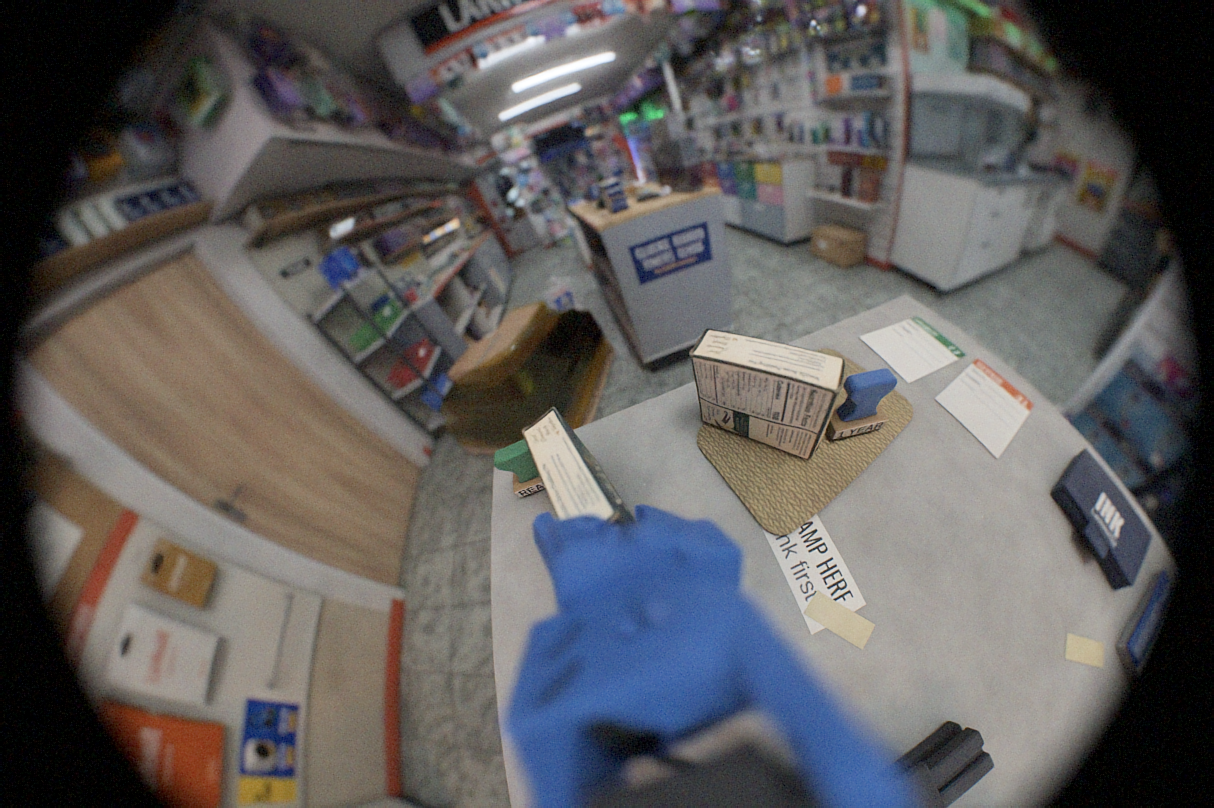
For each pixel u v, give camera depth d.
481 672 0.858
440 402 1.898
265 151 0.480
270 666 0.406
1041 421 0.100
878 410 0.180
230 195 0.493
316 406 1.169
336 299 1.138
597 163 4.713
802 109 1.357
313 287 1.198
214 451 0.561
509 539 0.253
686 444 0.258
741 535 0.189
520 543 0.247
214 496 0.515
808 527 0.171
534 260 4.794
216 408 0.602
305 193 0.985
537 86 2.139
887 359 0.224
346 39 0.541
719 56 1.492
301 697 0.434
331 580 0.856
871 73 0.637
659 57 1.787
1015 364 0.701
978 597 0.079
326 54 0.507
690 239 1.128
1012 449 0.111
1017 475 0.099
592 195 1.435
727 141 2.475
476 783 0.517
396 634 1.018
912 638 0.092
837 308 1.497
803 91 1.220
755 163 1.887
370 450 1.478
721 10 0.948
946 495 0.131
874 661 0.096
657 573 0.080
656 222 1.054
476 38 0.905
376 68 0.964
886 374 0.154
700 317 1.443
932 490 0.139
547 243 5.069
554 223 4.640
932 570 0.109
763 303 1.776
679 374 1.606
